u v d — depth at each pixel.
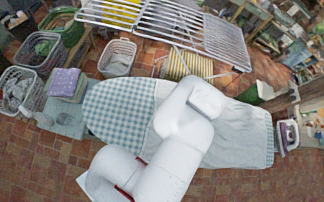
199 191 1.335
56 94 0.621
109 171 0.218
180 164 0.178
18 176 0.889
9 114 0.592
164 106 0.233
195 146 0.198
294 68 2.836
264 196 1.486
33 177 0.943
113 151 0.238
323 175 2.021
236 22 2.409
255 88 1.437
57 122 0.652
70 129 0.702
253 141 0.641
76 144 1.194
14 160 0.924
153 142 0.520
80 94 0.717
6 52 1.222
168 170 0.172
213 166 0.543
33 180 0.933
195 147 0.198
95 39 1.646
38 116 0.546
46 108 0.694
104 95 0.535
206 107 0.263
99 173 0.226
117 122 0.513
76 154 1.162
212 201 1.323
